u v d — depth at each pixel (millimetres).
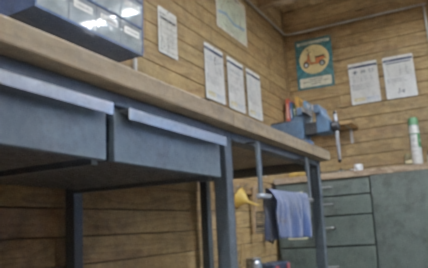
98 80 816
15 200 1378
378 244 2798
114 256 1729
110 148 879
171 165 1036
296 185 3098
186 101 1042
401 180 2792
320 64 3707
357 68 3558
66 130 772
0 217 1324
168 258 2028
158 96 947
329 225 2956
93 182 1263
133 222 1855
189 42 2456
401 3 3477
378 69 3489
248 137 1415
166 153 1025
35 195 1447
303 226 1602
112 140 880
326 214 2975
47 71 745
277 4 3416
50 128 742
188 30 2464
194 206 2278
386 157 3370
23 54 677
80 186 1353
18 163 874
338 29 3682
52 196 1508
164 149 1020
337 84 3622
